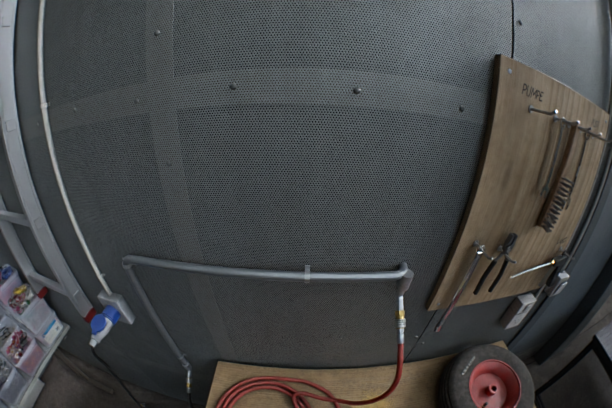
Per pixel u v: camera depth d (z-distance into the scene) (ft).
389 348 2.142
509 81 0.949
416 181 1.320
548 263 1.476
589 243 2.008
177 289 1.794
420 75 1.057
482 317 1.980
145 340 2.335
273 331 1.989
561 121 0.926
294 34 0.997
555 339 3.245
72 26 0.848
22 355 1.360
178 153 1.273
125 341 2.458
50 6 0.722
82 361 3.618
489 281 1.626
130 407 3.085
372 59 1.039
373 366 2.340
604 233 1.933
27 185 1.273
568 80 0.907
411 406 1.734
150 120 1.184
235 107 1.164
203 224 1.485
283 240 1.520
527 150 1.118
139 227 1.522
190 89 1.114
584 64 0.808
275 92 1.128
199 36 0.989
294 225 1.468
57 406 2.211
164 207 1.438
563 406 2.059
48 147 1.168
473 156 1.233
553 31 0.776
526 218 1.343
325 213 1.426
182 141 1.244
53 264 1.566
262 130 1.217
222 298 1.804
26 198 1.265
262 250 1.561
